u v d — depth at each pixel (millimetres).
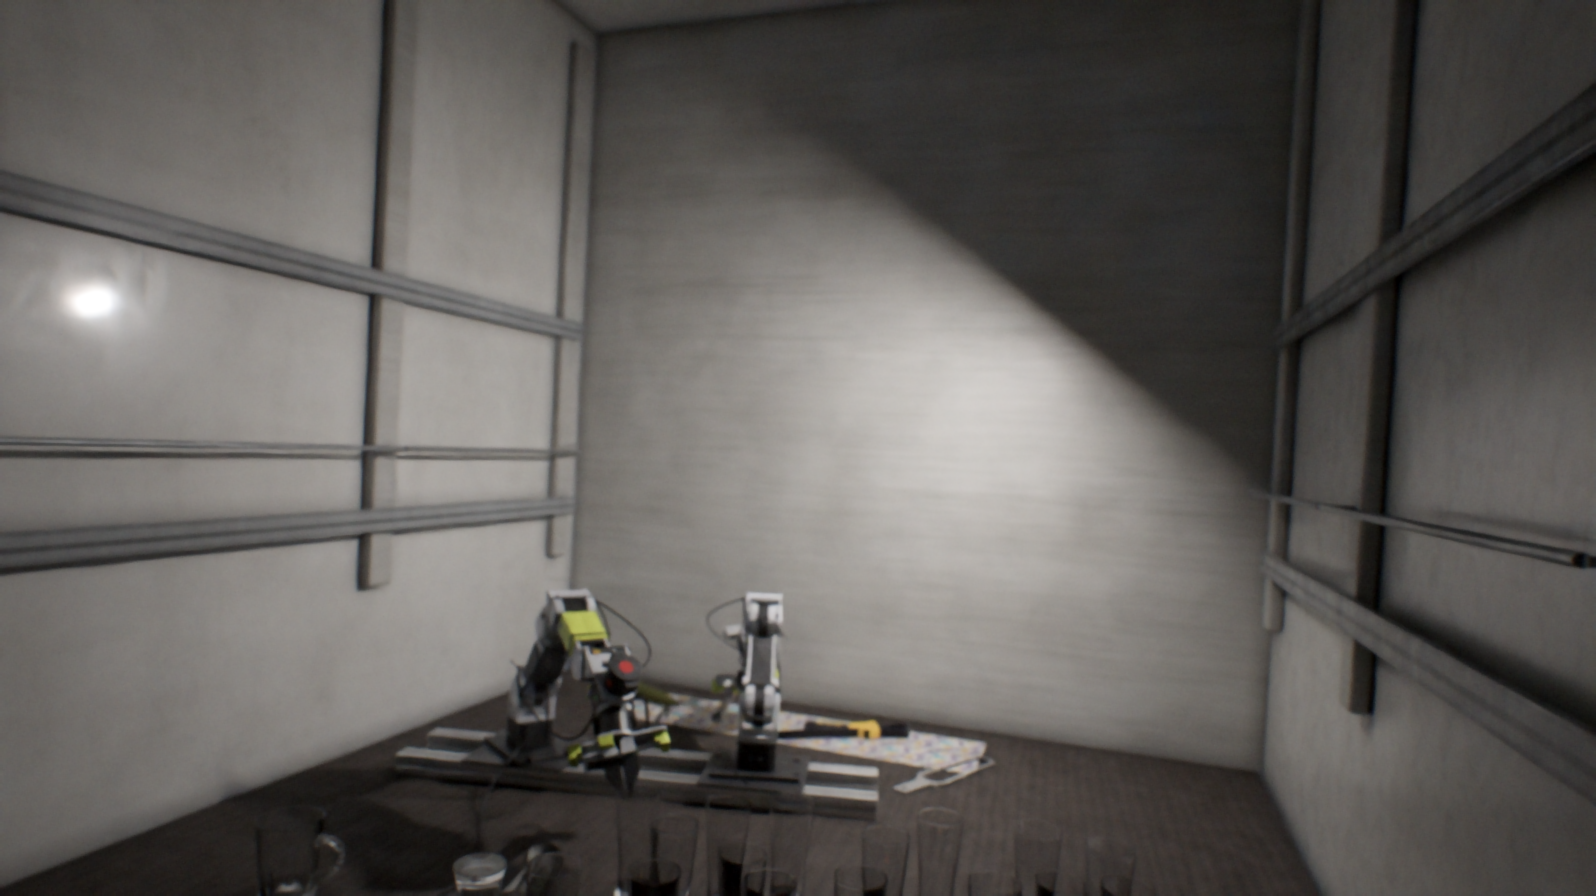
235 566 1676
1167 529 2193
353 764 1876
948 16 2376
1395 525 1011
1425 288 1206
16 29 1307
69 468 1399
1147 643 2207
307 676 1843
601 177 2721
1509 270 956
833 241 2478
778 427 2529
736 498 2570
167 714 1567
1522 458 901
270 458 1734
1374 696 1320
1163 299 2199
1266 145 2125
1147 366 2210
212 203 1596
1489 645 950
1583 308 805
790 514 2516
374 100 1928
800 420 2508
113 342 1450
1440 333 1142
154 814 1555
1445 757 1049
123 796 1504
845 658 2462
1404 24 1317
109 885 1351
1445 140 1167
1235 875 1575
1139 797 1922
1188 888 1517
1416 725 1146
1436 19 1232
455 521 2182
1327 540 1644
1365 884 1313
